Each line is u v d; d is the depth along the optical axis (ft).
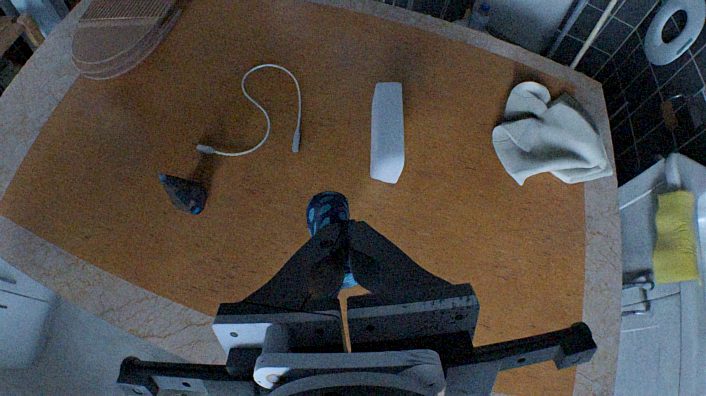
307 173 1.681
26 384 3.097
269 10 2.145
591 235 1.689
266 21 2.096
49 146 1.617
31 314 2.912
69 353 3.373
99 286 1.369
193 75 1.874
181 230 1.514
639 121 3.806
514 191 1.746
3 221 1.417
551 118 1.912
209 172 1.640
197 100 1.804
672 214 1.662
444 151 1.801
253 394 0.334
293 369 0.294
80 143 1.642
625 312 1.831
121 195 1.550
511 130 1.840
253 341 0.361
